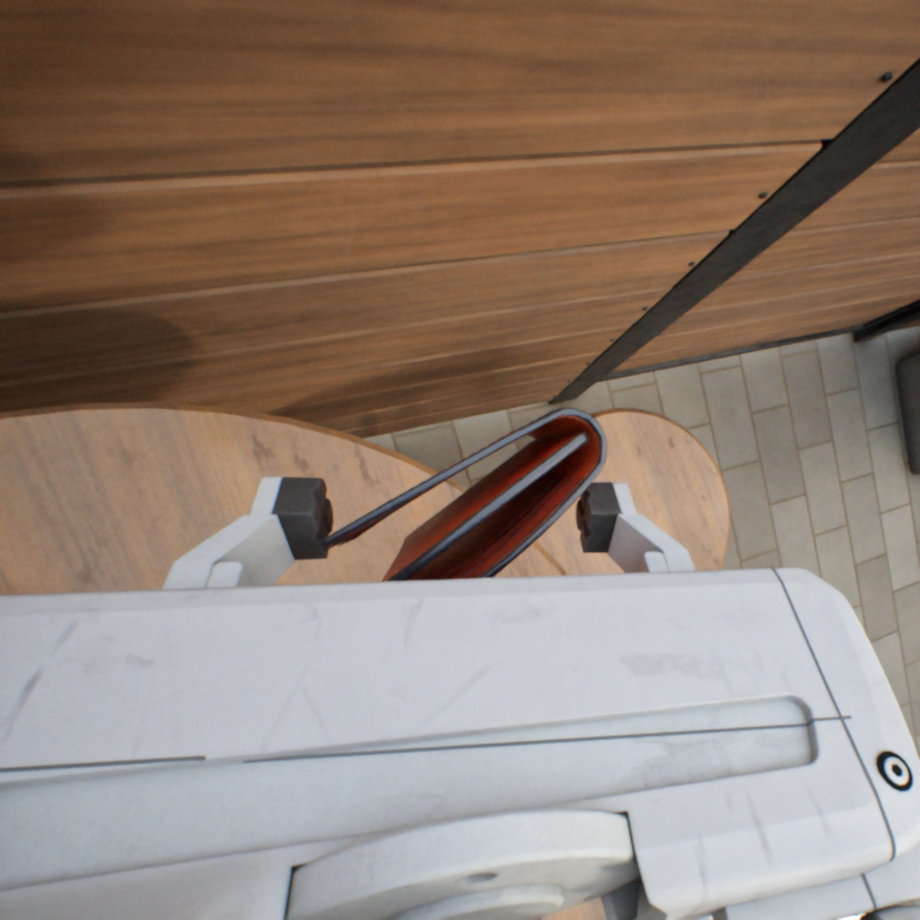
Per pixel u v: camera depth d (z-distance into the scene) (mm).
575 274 592
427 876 72
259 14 224
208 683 95
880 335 1826
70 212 308
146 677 94
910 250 956
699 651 121
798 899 103
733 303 1009
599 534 165
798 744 113
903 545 1952
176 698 92
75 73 229
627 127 360
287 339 567
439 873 72
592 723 107
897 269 1071
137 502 334
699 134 389
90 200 303
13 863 76
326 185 341
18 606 98
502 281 560
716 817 97
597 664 113
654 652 118
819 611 136
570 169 392
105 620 99
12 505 314
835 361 1772
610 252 557
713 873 91
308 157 313
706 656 120
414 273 492
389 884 71
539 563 426
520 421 1435
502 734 102
